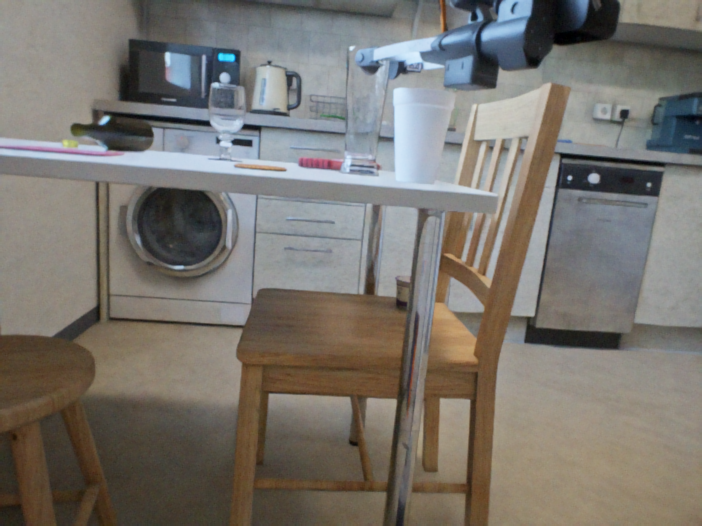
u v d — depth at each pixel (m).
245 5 2.538
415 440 0.786
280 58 2.598
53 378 0.721
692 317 2.395
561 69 2.694
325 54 2.607
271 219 2.183
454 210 0.664
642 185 2.235
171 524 1.094
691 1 2.351
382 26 2.597
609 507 1.280
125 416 1.500
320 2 2.457
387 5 2.410
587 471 1.428
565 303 2.327
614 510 1.270
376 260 1.347
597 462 1.477
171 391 1.673
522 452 1.495
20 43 1.533
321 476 1.302
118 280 2.223
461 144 2.240
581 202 2.180
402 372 0.769
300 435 1.481
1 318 1.537
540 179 0.846
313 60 2.609
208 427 1.480
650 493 1.352
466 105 2.701
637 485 1.383
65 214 1.887
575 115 2.746
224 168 0.720
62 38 1.775
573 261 2.289
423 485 0.957
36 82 1.634
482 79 0.577
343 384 0.900
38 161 0.619
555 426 1.666
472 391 0.922
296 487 0.931
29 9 1.567
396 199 0.655
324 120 2.077
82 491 0.925
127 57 2.371
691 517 1.269
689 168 2.251
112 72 2.215
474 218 2.236
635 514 1.262
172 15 2.527
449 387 0.917
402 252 2.247
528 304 2.332
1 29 1.439
